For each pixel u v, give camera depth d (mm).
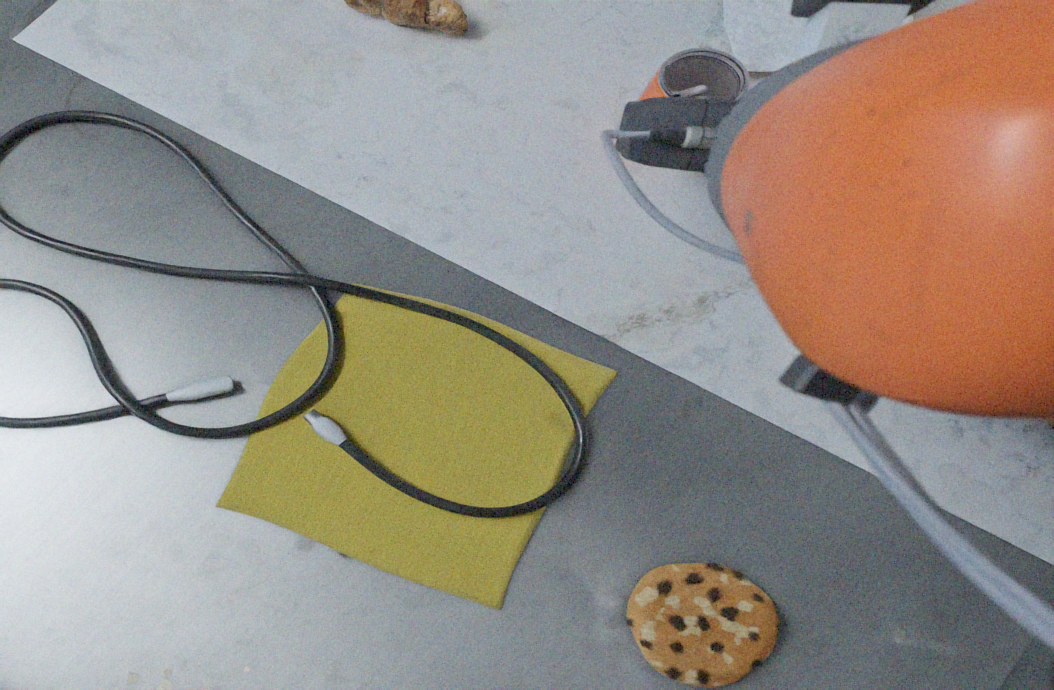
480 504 500
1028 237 156
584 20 592
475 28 591
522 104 574
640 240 546
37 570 494
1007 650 478
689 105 367
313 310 536
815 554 493
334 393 520
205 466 510
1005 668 475
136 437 515
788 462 508
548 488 503
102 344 531
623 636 481
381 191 557
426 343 528
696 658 466
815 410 515
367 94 577
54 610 488
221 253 547
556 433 512
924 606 484
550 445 510
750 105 288
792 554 493
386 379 523
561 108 573
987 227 159
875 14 314
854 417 234
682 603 473
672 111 371
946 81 167
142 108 577
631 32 589
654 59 583
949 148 162
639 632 469
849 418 232
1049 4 174
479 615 485
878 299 182
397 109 574
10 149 569
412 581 490
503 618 484
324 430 501
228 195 559
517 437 512
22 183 562
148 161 566
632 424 515
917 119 168
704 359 524
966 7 199
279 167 563
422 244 547
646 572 491
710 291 537
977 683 473
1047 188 153
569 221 550
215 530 499
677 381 522
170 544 497
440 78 580
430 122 571
